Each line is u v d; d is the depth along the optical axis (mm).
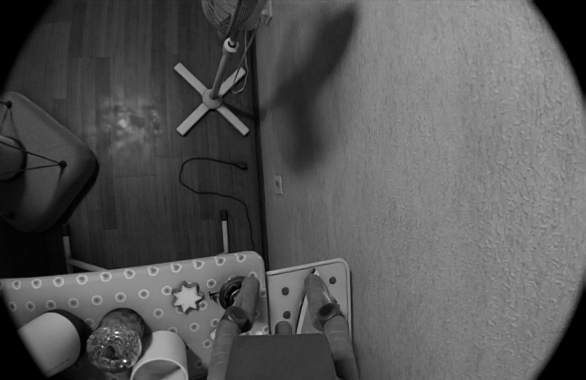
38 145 907
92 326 419
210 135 1333
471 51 352
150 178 1233
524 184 306
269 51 1158
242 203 1402
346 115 660
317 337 83
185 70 1251
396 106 504
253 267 528
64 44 1061
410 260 498
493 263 349
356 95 616
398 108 500
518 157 310
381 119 546
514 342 316
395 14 478
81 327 391
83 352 386
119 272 443
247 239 1416
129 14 1166
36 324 324
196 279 488
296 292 589
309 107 842
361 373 667
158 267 468
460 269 400
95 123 1135
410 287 501
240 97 1386
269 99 1202
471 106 364
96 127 1137
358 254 654
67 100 1083
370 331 625
